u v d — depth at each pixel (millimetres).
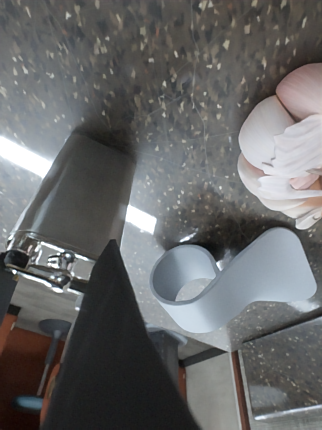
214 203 136
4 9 85
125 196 100
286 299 166
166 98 102
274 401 200
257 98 100
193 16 84
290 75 85
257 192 96
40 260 76
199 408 2372
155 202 137
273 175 88
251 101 100
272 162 84
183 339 1875
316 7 80
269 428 213
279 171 84
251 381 222
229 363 2336
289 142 81
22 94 104
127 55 92
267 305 201
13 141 118
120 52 92
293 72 85
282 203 97
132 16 85
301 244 144
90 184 94
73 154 99
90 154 104
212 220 144
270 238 141
